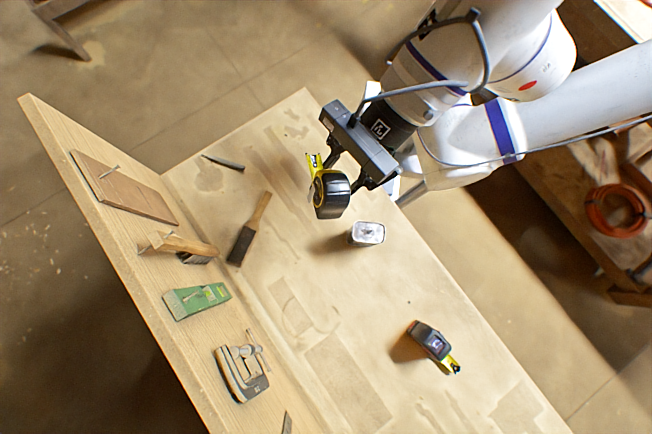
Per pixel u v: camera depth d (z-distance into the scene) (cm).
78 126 47.5
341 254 72.3
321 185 45.7
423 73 31.4
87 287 151.1
